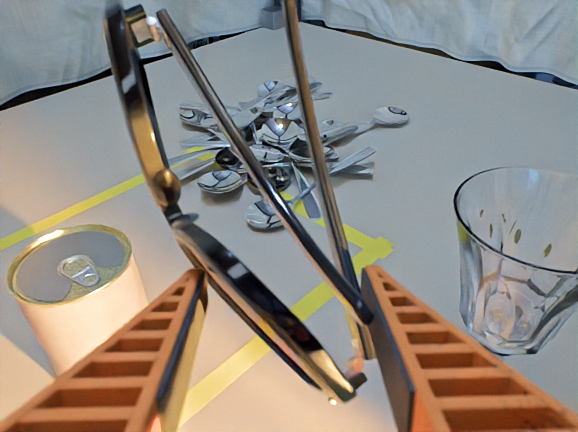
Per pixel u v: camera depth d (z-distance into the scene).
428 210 0.485
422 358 0.097
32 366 0.350
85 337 0.295
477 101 0.685
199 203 0.505
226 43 0.919
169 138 0.621
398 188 0.518
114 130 0.643
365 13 0.933
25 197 0.523
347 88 0.734
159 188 0.133
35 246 0.319
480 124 0.629
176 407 0.097
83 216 0.493
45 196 0.523
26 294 0.284
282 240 0.454
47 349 0.307
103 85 0.769
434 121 0.639
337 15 0.963
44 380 0.340
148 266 0.431
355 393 0.125
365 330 0.137
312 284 0.408
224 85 0.756
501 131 0.613
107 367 0.095
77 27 0.753
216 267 0.114
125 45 0.123
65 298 0.281
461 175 0.534
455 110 0.664
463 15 0.784
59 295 0.283
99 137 0.629
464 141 0.595
